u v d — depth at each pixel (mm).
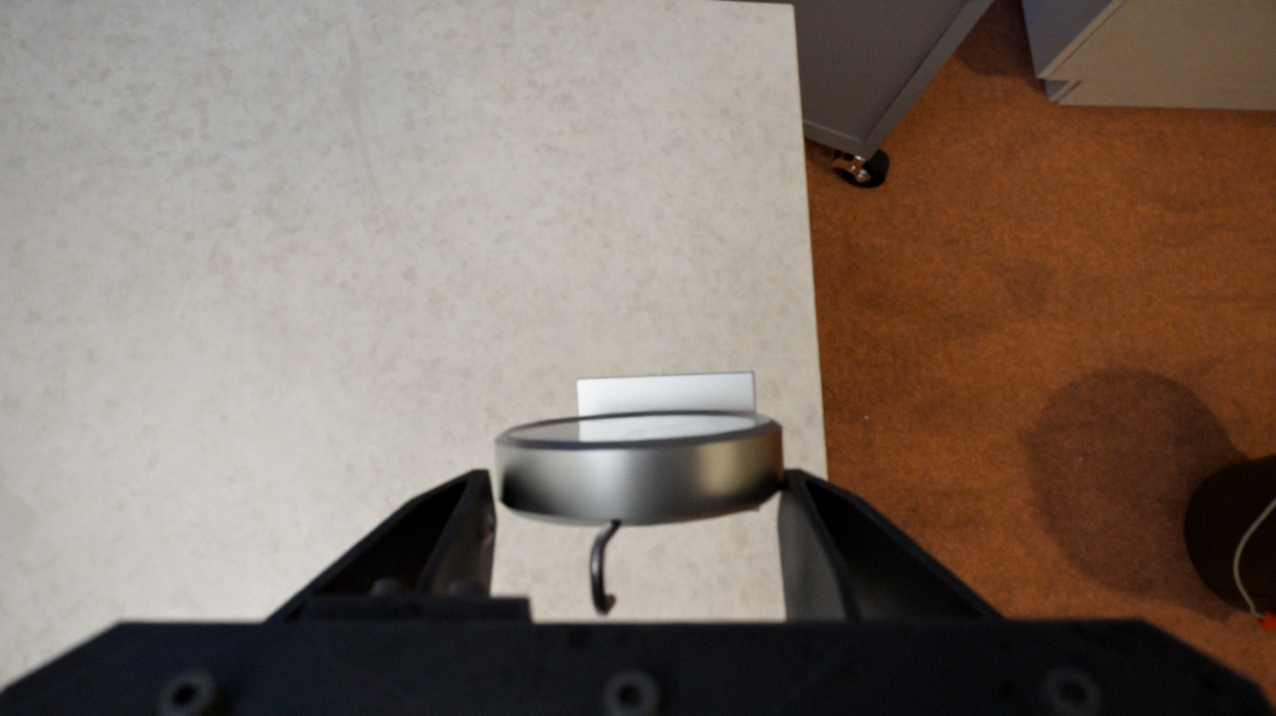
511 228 392
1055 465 1198
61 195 373
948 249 1265
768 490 140
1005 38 1371
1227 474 1160
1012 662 72
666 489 129
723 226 403
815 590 118
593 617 353
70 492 343
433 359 373
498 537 357
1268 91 1332
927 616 124
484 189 395
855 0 914
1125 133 1351
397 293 378
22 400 350
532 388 374
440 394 369
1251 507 1057
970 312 1243
